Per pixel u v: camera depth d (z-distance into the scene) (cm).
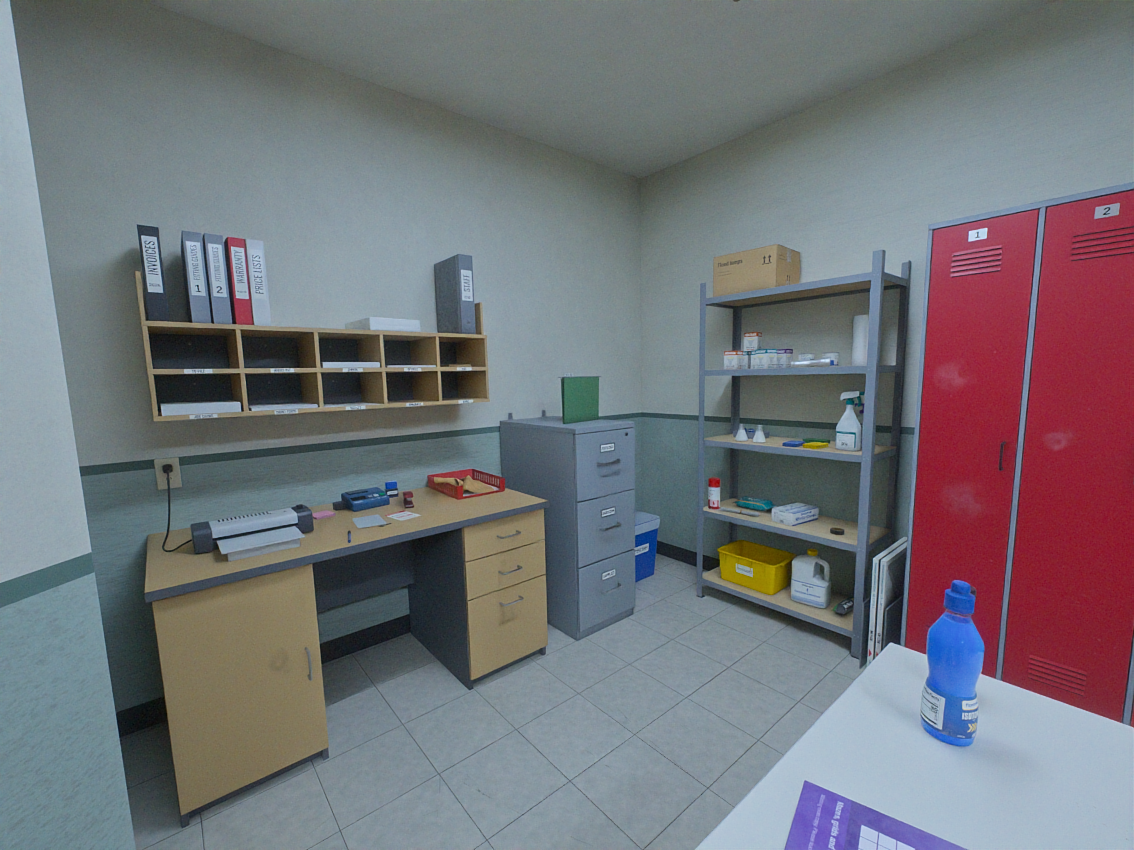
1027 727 73.9
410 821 142.8
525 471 257.5
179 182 177.8
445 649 216.6
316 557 155.9
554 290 291.2
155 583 135.0
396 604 243.8
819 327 251.3
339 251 214.0
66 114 158.5
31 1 151.8
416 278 237.0
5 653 68.8
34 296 72.7
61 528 75.9
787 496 273.0
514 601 205.8
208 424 189.1
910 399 224.0
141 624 181.0
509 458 268.2
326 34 186.2
